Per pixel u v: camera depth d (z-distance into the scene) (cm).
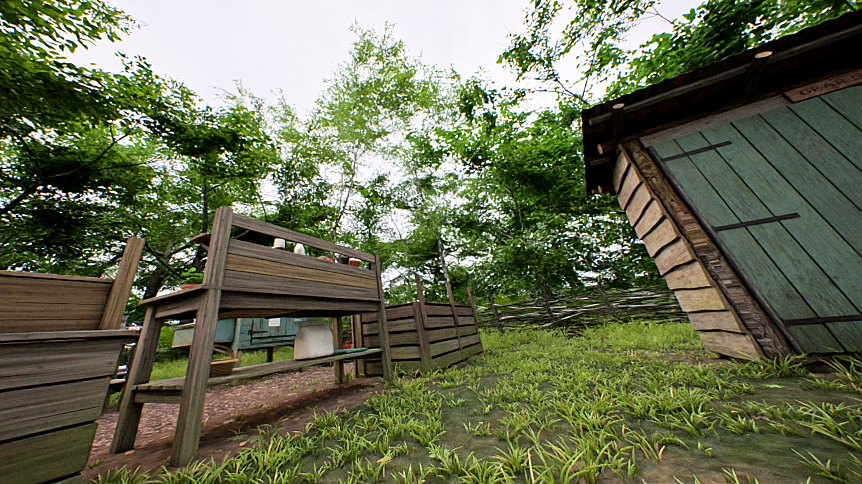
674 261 190.4
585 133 214.1
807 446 70.8
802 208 148.3
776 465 64.3
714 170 171.4
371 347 291.6
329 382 248.3
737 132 172.1
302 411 155.7
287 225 1539.0
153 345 139.6
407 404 139.5
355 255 234.4
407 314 259.4
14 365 68.1
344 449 88.9
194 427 104.0
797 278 141.0
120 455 114.2
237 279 139.8
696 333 317.8
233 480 82.9
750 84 170.8
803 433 77.5
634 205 221.4
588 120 202.9
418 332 245.8
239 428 135.4
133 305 920.0
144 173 1196.7
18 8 460.7
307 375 313.0
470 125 2087.5
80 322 83.1
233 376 124.6
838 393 104.0
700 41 695.3
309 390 218.0
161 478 89.1
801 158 154.9
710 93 183.7
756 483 58.8
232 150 879.3
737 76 174.7
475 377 204.7
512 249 752.1
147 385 122.9
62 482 68.0
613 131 203.5
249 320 319.0
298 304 168.0
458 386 179.5
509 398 135.2
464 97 1946.7
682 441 79.8
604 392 123.1
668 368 171.6
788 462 65.0
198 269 1135.3
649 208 198.1
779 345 138.2
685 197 176.5
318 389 219.2
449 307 321.2
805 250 143.1
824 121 155.5
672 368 170.5
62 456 69.4
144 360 134.8
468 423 111.2
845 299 131.8
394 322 263.1
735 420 90.1
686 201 177.2
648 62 707.2
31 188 713.2
